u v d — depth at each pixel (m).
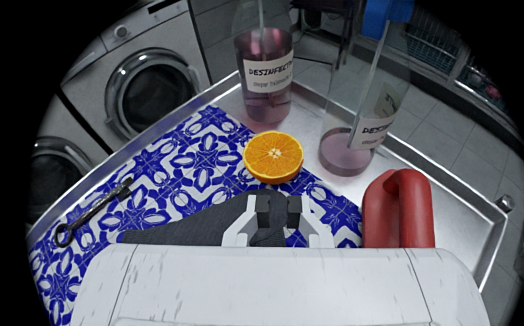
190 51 0.936
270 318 0.091
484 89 1.332
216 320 0.090
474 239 0.239
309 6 1.350
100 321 0.086
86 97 0.732
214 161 0.293
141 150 0.308
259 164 0.249
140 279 0.100
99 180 0.285
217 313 0.091
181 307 0.092
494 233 0.233
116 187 0.269
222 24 0.963
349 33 1.491
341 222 0.251
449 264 0.105
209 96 0.340
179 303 0.093
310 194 0.267
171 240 0.236
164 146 0.309
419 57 1.469
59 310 0.212
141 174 0.289
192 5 0.801
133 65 0.761
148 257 0.107
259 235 0.241
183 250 0.111
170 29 0.804
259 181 0.278
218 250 0.111
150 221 0.258
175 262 0.106
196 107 0.335
